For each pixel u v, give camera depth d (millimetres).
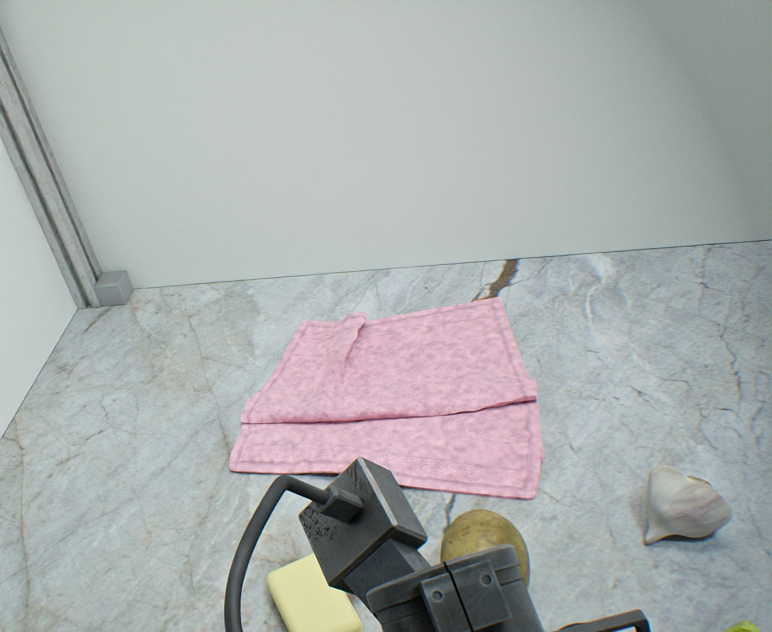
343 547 379
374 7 945
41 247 1231
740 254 983
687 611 695
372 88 1005
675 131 938
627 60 905
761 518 735
